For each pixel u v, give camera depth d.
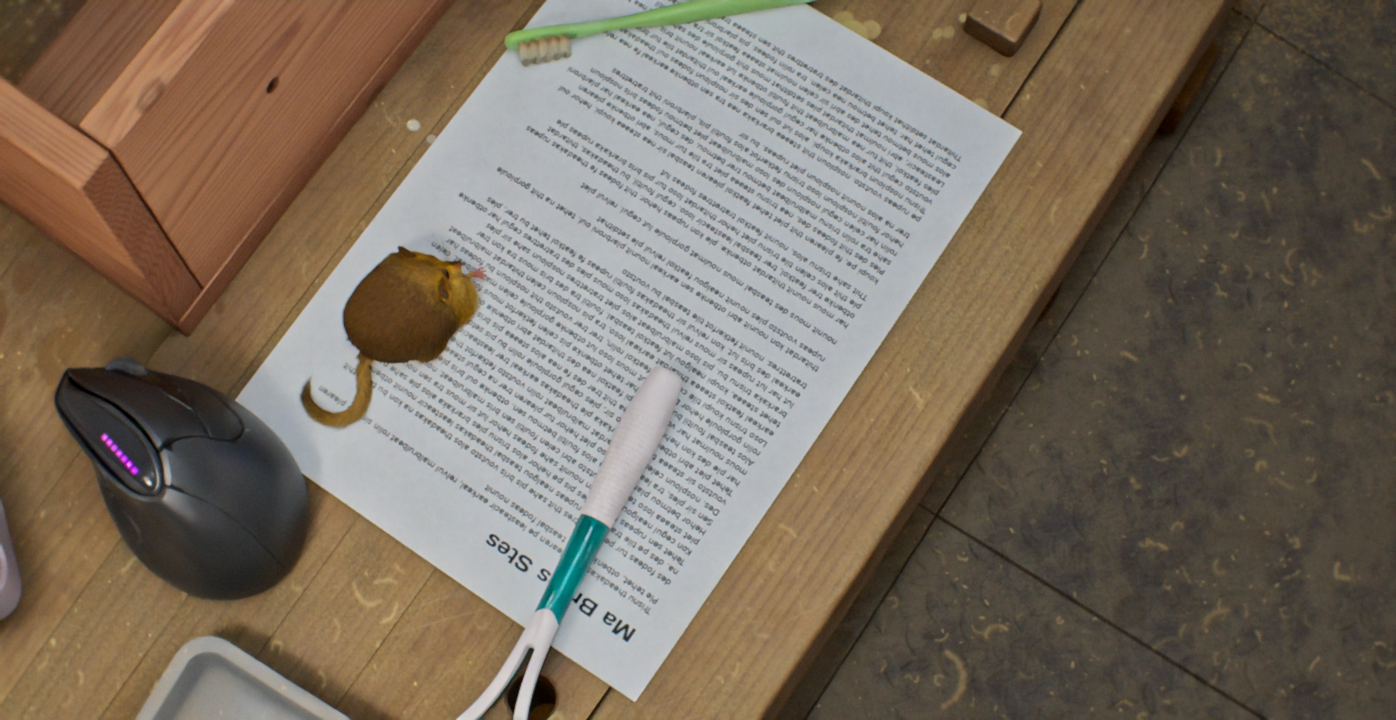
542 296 0.812
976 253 0.817
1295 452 1.697
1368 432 1.702
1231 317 1.740
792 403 0.795
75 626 0.769
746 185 0.827
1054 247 0.817
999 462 1.699
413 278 0.790
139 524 0.754
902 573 1.668
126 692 0.760
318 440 0.792
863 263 0.814
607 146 0.834
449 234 0.821
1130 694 1.629
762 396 0.796
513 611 0.768
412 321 0.787
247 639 0.767
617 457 0.771
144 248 0.728
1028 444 1.704
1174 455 1.698
